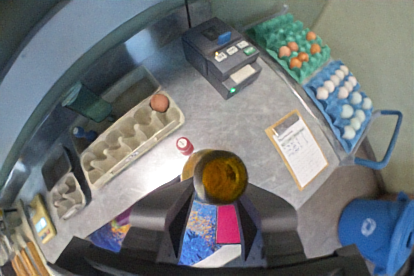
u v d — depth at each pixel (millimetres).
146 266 55
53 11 144
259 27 440
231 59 280
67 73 313
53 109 349
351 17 421
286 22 442
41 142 402
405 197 336
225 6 391
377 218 525
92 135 398
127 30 320
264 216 62
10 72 152
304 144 321
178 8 321
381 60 399
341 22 535
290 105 342
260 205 70
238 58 278
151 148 387
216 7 382
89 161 400
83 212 399
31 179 460
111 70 387
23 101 218
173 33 393
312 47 395
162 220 70
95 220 390
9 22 107
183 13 339
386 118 582
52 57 201
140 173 383
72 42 206
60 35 178
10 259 466
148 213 73
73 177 398
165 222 71
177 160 373
